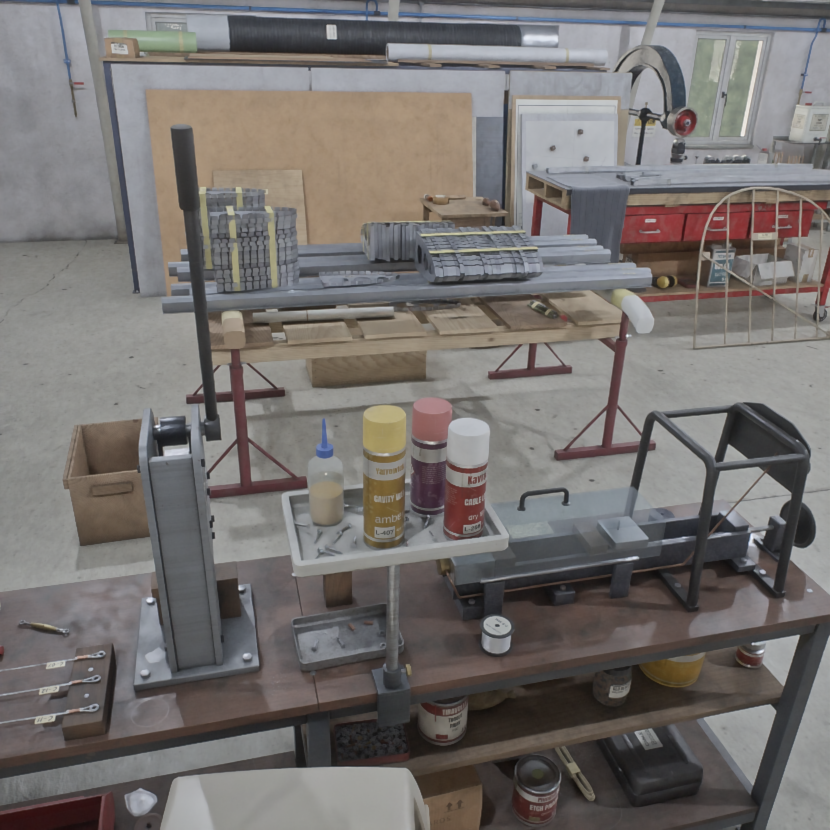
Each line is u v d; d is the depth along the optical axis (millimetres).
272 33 5998
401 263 3658
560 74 5933
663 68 6344
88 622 1554
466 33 6366
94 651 1438
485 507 1313
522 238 3436
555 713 1744
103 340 4964
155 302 5668
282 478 3426
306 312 3443
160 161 5383
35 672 1431
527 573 1575
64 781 2077
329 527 1286
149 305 5605
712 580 1728
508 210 6186
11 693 1341
